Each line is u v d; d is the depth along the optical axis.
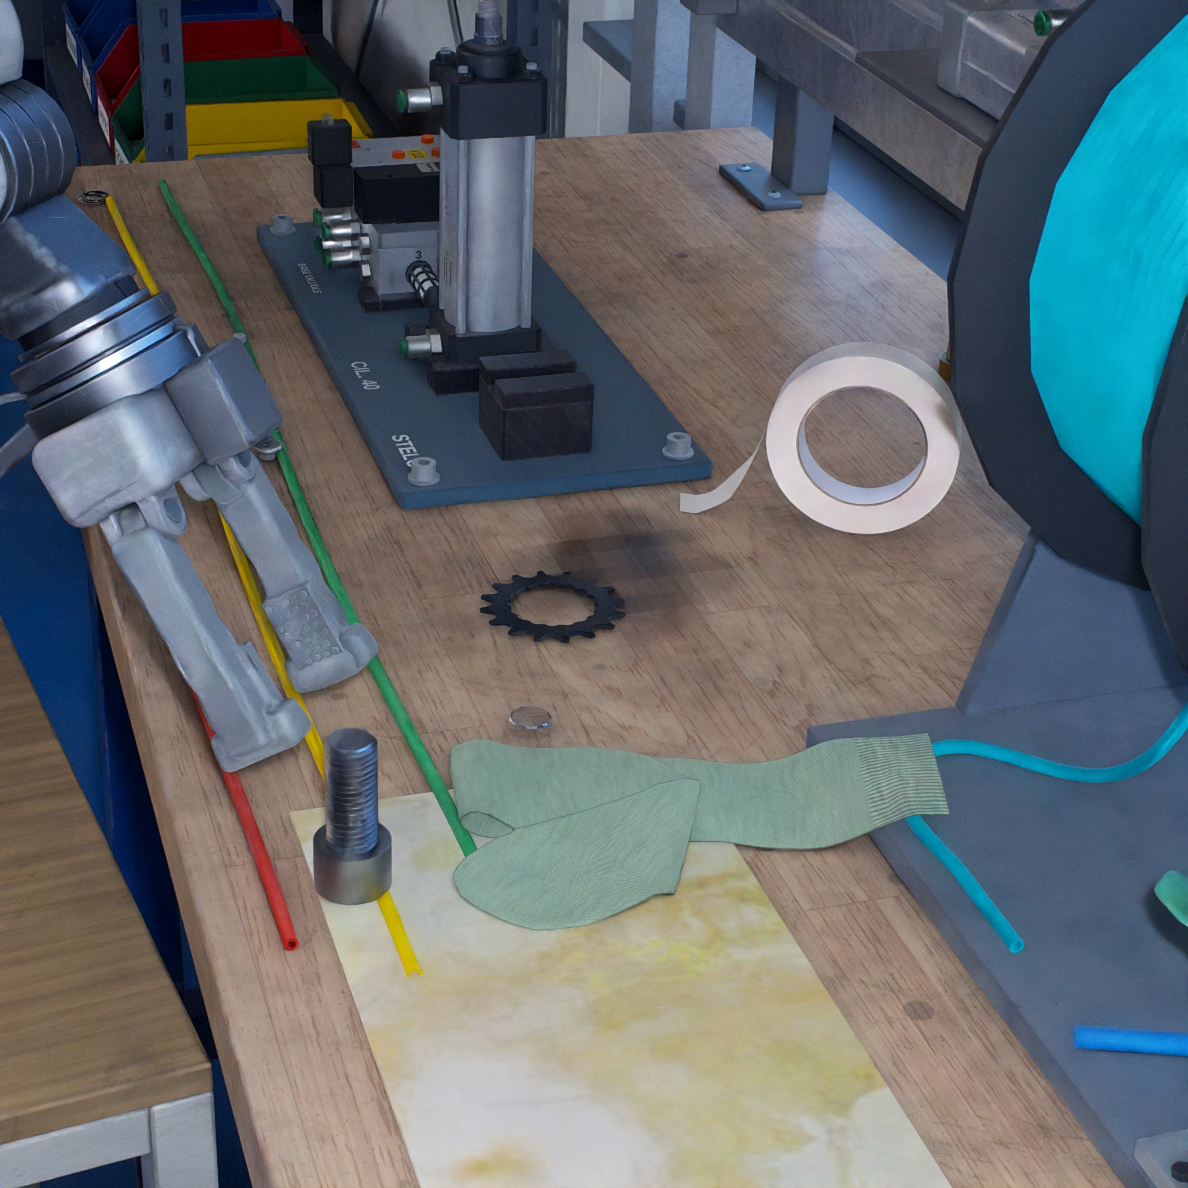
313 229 1.535
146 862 1.862
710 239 1.575
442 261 1.321
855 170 1.818
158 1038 1.033
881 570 1.153
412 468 1.198
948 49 1.217
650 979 0.852
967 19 1.196
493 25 1.242
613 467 1.224
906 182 1.796
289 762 0.978
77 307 0.811
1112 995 0.838
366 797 0.869
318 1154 0.767
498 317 1.304
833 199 1.660
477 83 1.235
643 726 1.014
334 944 0.868
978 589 1.139
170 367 0.814
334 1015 0.831
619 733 1.008
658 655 1.070
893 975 0.864
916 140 1.403
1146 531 0.754
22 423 3.430
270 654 1.051
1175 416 0.734
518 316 1.314
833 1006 0.842
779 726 1.018
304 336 1.396
